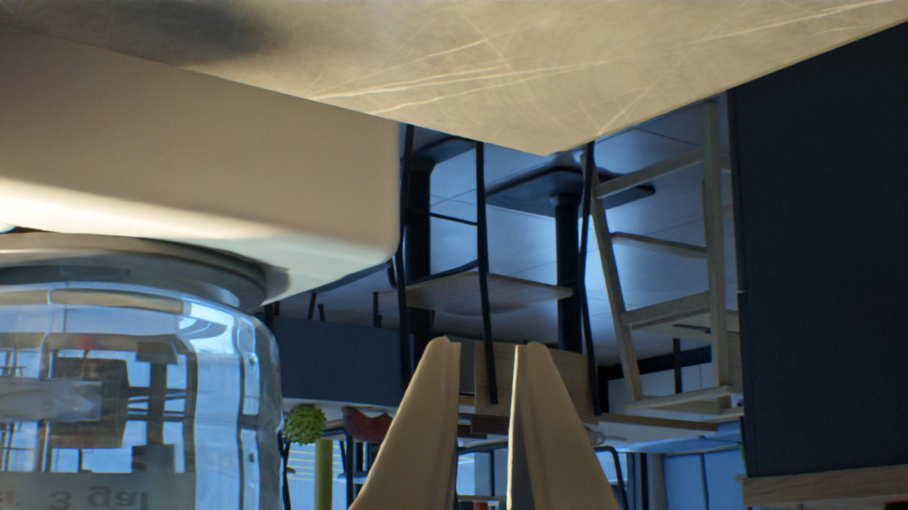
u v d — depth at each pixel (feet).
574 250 13.285
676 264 16.559
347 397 9.423
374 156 2.947
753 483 6.256
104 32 2.208
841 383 5.957
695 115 11.350
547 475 0.357
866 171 6.001
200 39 2.239
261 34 2.222
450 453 0.367
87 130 2.542
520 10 2.139
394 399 9.701
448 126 2.670
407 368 9.755
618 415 12.001
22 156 2.454
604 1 2.109
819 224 6.168
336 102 2.533
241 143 2.745
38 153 2.474
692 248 12.503
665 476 24.134
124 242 2.698
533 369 0.408
